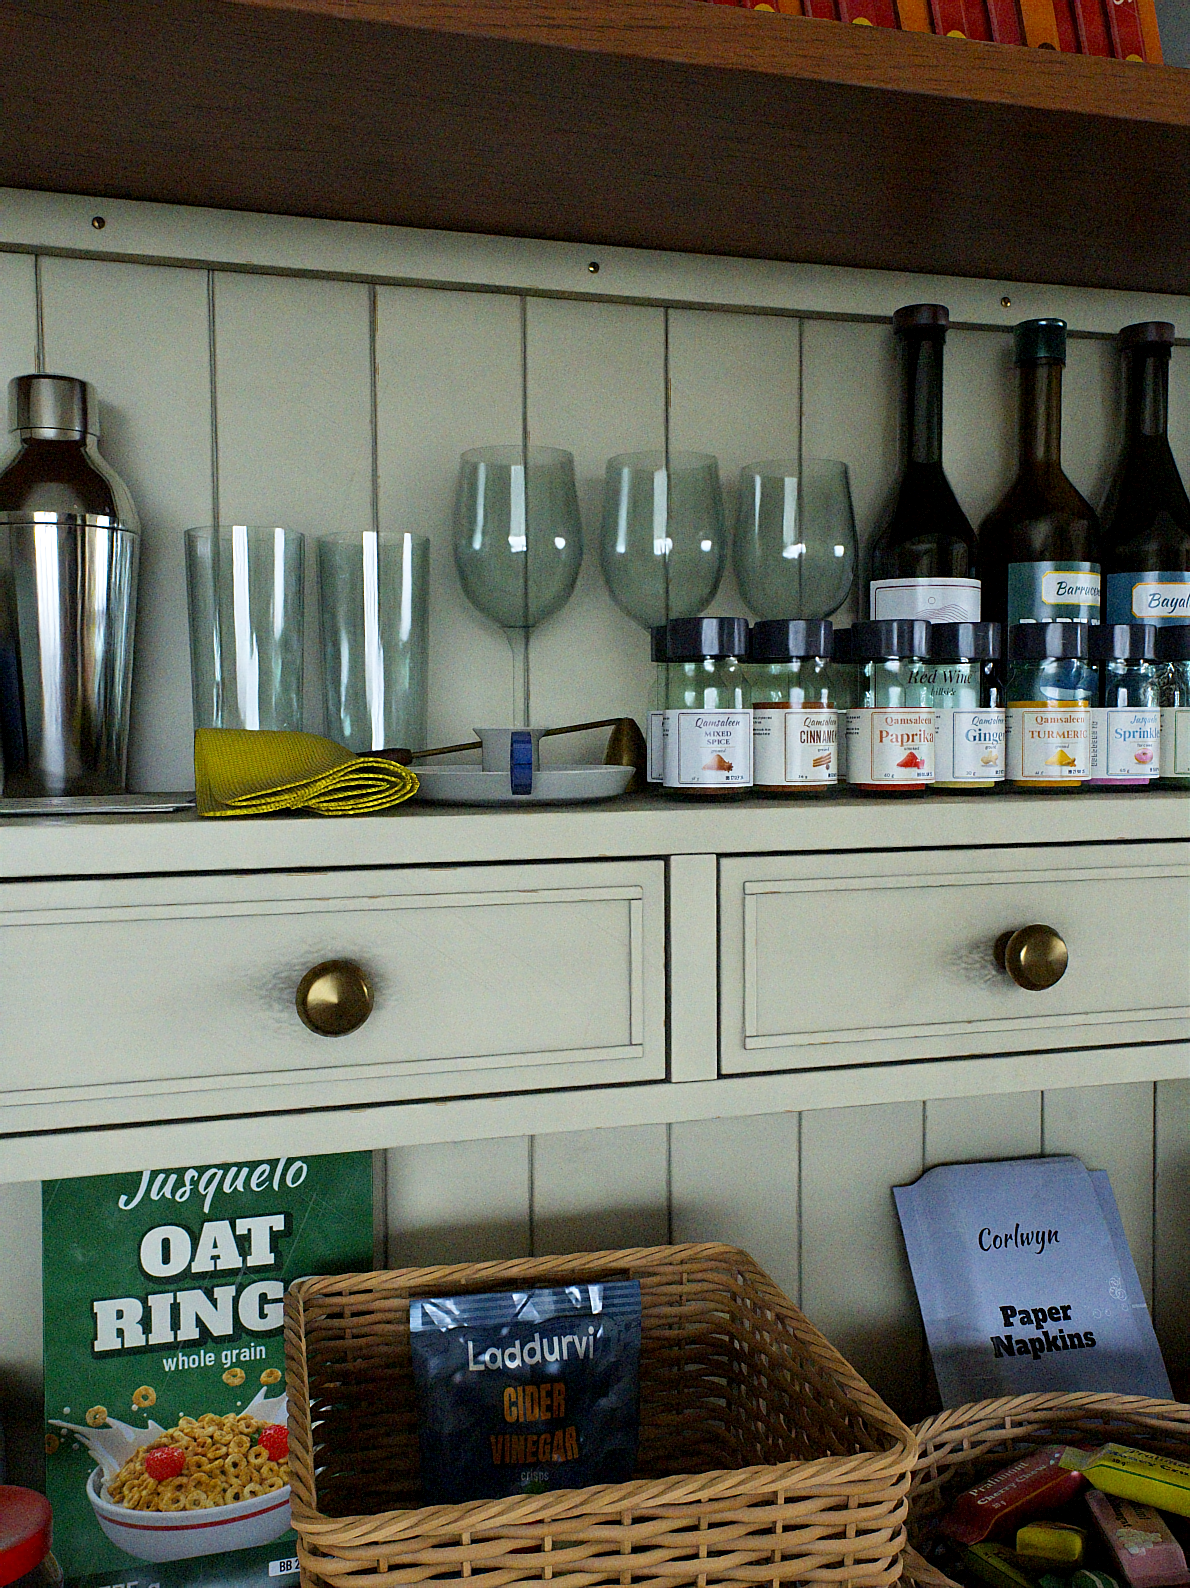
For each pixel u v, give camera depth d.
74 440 0.776
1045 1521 0.733
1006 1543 0.776
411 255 0.870
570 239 0.895
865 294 0.955
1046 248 0.921
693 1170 0.968
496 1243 0.931
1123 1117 1.062
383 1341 0.783
